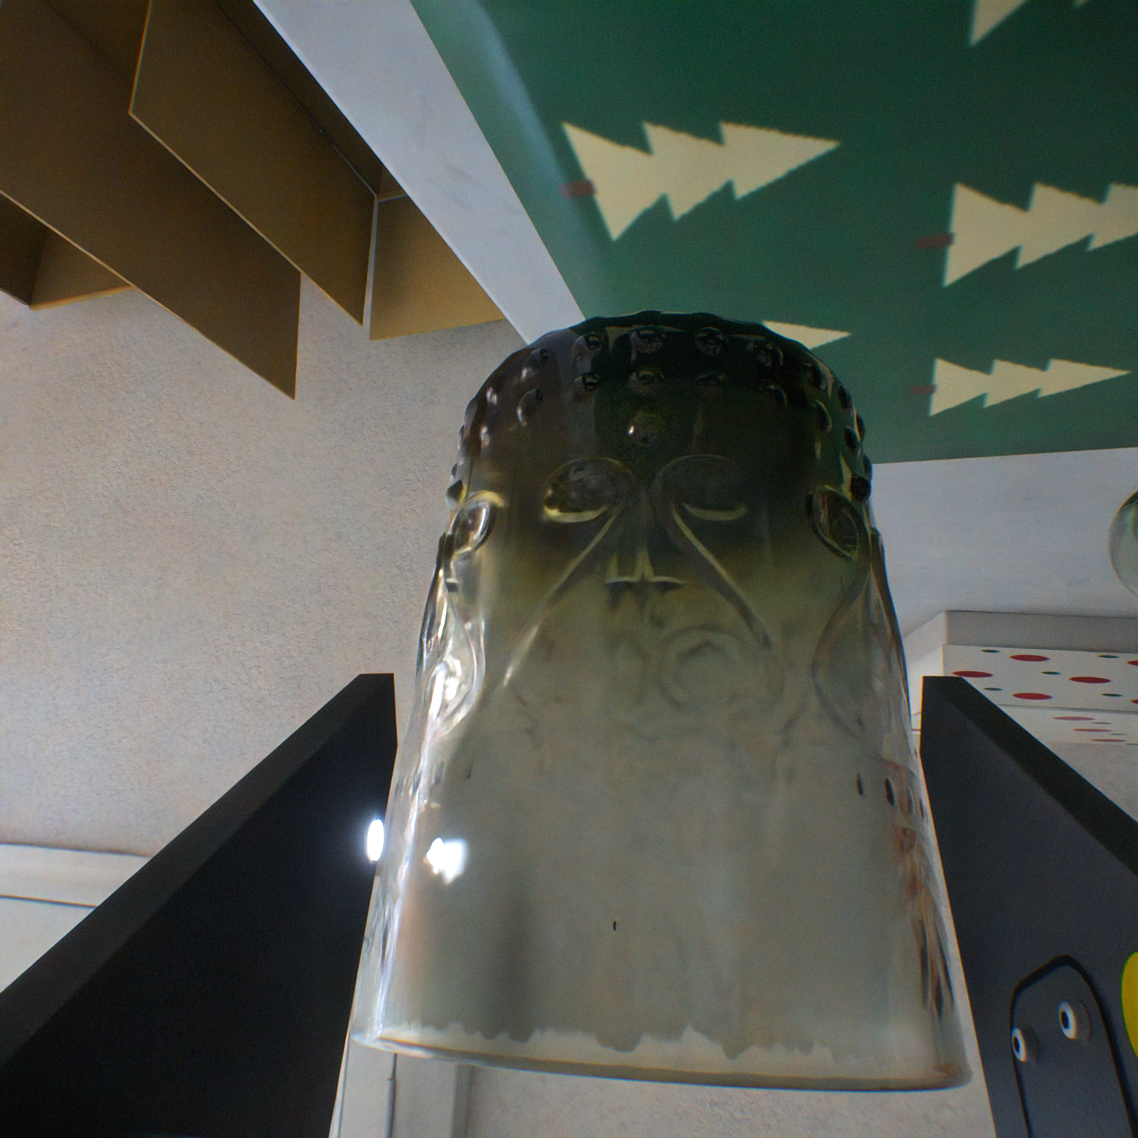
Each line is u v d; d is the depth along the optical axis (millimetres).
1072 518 359
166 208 791
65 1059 53
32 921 925
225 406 1065
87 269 1110
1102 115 166
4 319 1265
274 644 949
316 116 844
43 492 1142
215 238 847
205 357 1099
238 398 1060
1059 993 77
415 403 964
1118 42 151
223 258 854
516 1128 735
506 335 943
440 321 886
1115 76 157
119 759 985
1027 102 164
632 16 152
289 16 156
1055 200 188
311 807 92
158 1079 63
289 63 810
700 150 180
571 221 204
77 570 1084
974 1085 631
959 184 185
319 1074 94
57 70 700
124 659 1020
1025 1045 81
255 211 759
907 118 169
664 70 162
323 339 1036
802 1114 664
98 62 741
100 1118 56
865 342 244
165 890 66
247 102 760
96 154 724
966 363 251
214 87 723
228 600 987
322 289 840
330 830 97
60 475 1139
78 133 710
